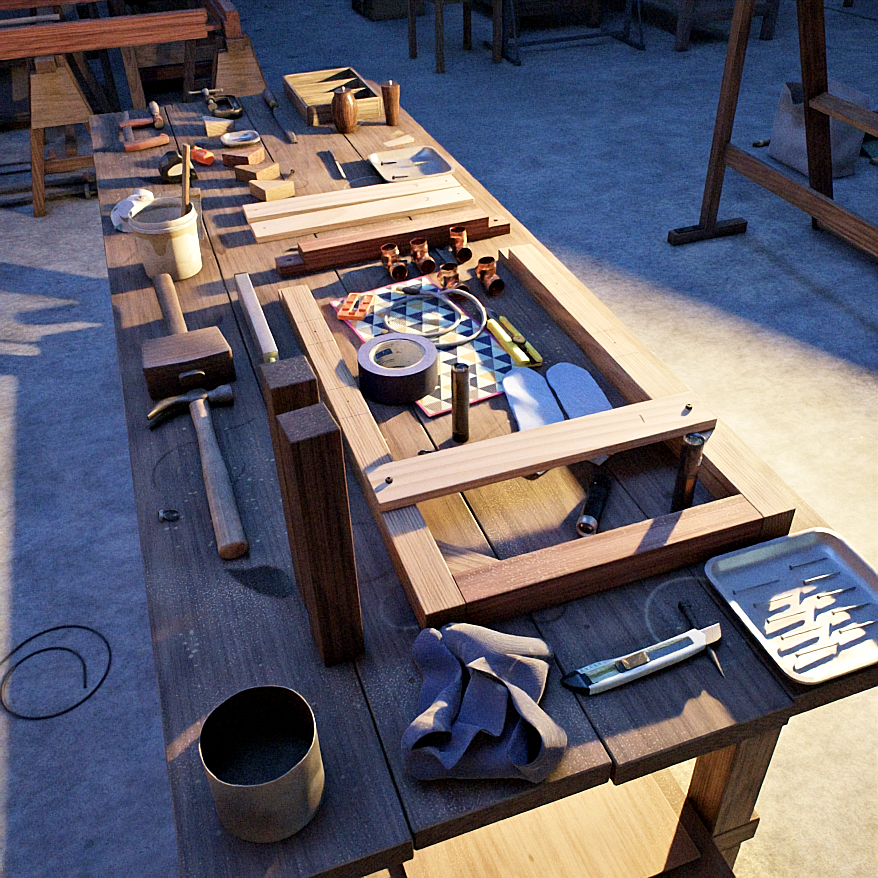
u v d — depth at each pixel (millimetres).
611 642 953
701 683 908
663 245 3366
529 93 4877
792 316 2930
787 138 3896
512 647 884
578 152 4155
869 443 2395
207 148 2181
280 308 1543
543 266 1547
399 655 946
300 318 1425
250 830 777
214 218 1850
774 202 3653
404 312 1513
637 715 880
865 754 1665
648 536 1015
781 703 887
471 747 817
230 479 1182
